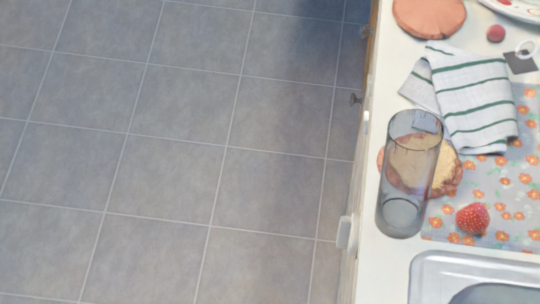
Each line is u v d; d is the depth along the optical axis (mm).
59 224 2314
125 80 2591
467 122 1303
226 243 2301
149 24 2717
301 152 2472
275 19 2750
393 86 1356
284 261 2278
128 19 2725
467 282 1170
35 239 2287
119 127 2495
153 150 2456
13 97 2539
